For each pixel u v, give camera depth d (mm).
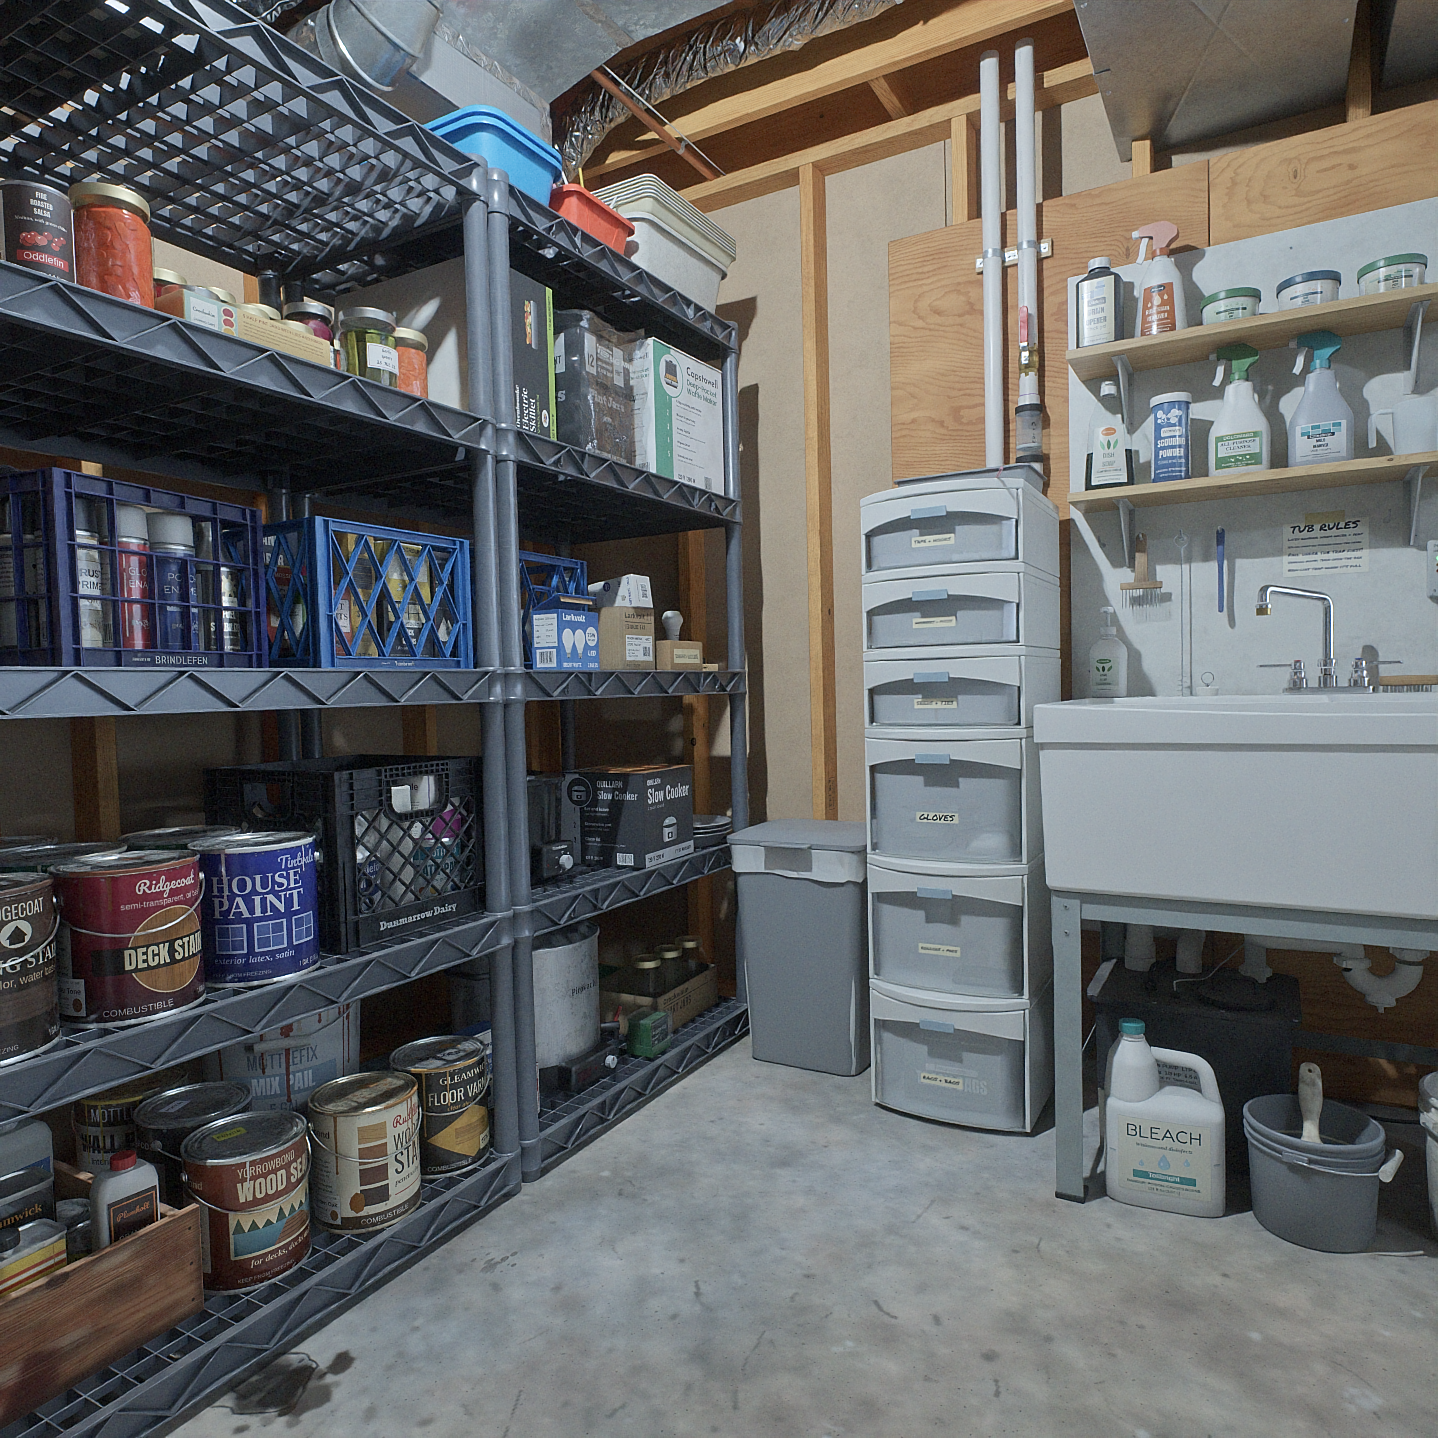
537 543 2991
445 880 1700
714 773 2881
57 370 1317
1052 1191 1716
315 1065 1748
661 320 2343
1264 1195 1576
